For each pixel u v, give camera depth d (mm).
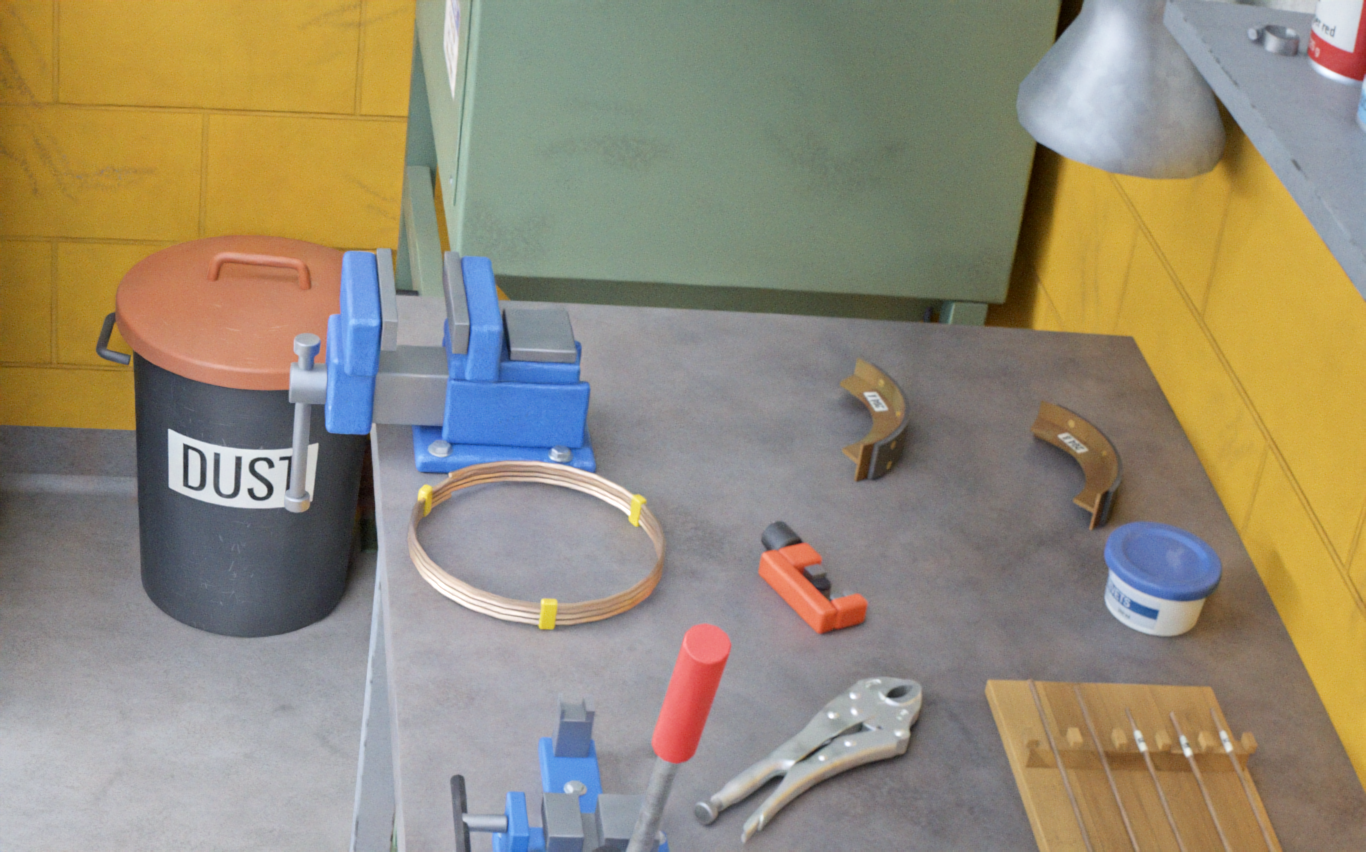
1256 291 2039
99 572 3613
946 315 2675
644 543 2059
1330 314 1880
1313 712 1863
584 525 2081
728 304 2744
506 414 2127
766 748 1840
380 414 2154
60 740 3305
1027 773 1792
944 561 2037
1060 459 2166
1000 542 2059
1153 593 1920
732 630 1961
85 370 3682
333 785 3228
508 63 2545
